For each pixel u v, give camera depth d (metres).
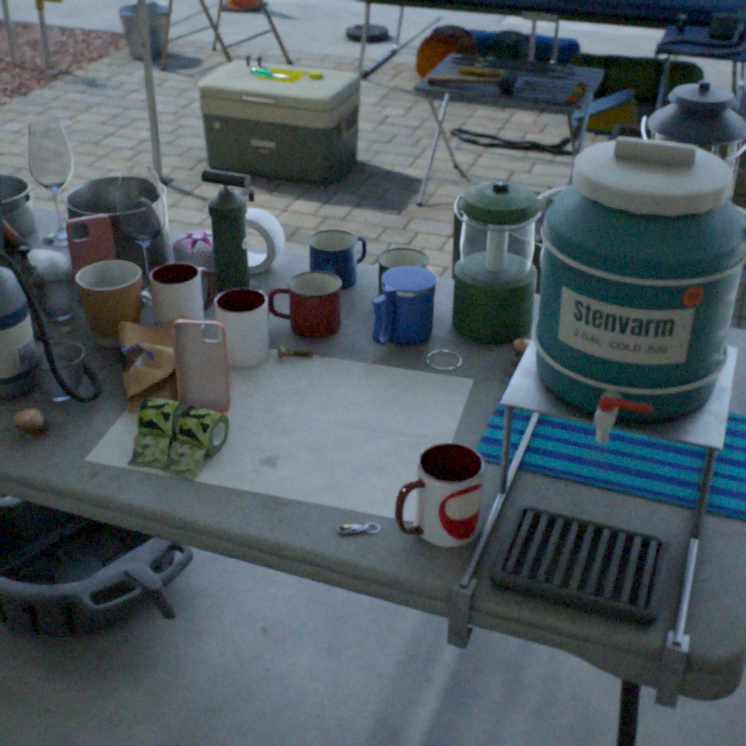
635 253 1.161
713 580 1.250
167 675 2.077
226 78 4.237
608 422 1.204
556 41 5.541
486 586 1.242
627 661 1.180
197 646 2.141
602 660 1.192
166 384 1.567
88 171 4.361
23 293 1.546
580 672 2.081
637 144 1.212
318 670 2.087
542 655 2.119
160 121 4.896
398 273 1.710
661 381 1.232
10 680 2.067
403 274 1.707
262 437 1.497
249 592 2.272
